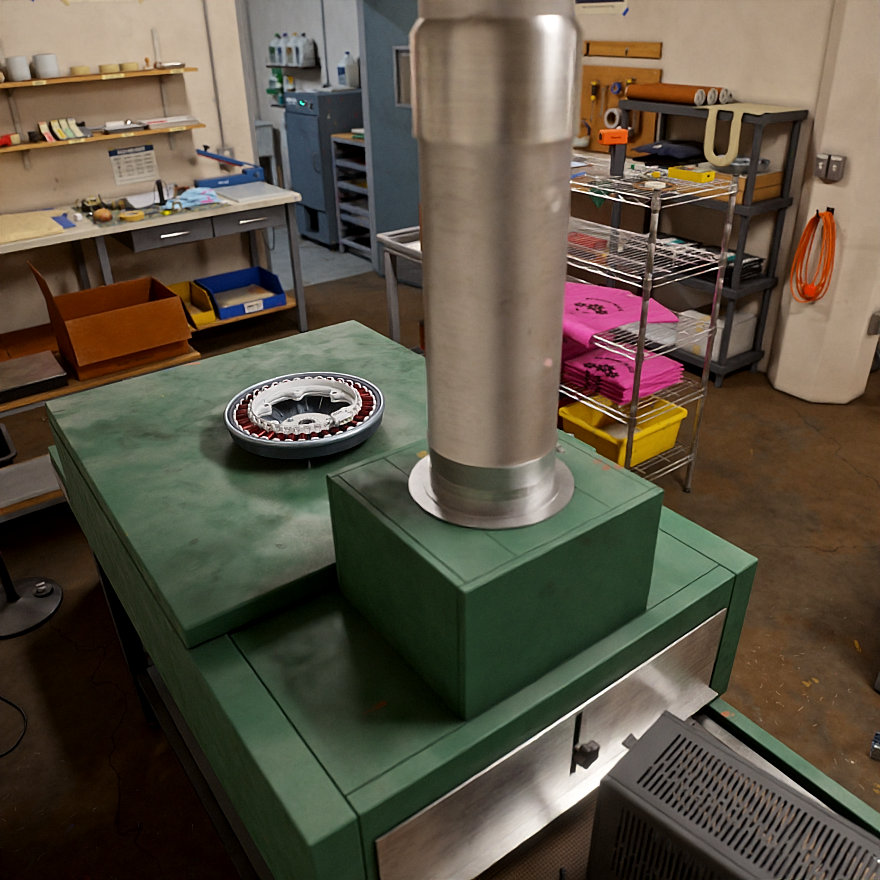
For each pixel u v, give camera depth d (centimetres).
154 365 311.7
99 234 400.1
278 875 98.4
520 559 84.5
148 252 496.4
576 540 88.4
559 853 105.9
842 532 301.4
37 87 422.0
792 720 221.7
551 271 79.2
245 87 491.6
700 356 425.1
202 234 437.3
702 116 373.2
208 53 469.5
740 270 387.0
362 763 85.0
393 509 93.5
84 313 323.4
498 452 87.2
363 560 99.5
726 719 124.3
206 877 184.1
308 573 108.3
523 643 90.3
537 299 79.5
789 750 118.2
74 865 186.5
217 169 501.9
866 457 351.3
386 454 105.2
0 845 191.0
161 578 107.8
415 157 533.8
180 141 480.8
